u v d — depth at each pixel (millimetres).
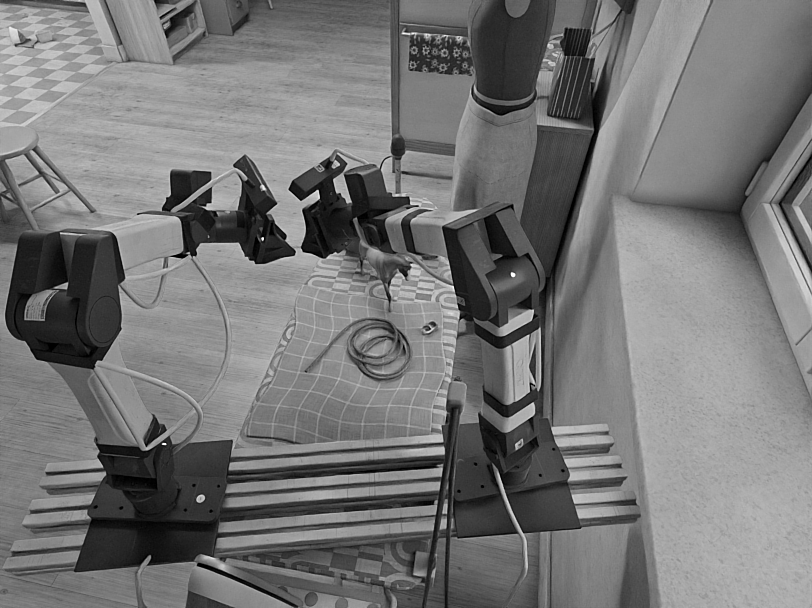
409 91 2794
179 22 4406
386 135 3489
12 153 2445
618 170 1474
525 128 1527
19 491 1800
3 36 4528
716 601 687
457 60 2530
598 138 1858
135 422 695
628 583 917
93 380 613
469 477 844
